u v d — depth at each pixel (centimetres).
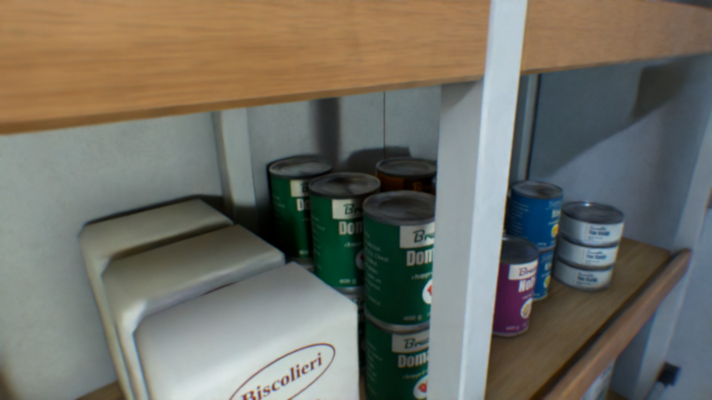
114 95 10.3
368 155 65.5
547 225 57.7
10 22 8.7
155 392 23.8
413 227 35.4
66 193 40.7
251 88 12.5
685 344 83.5
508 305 52.9
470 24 18.3
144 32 10.4
